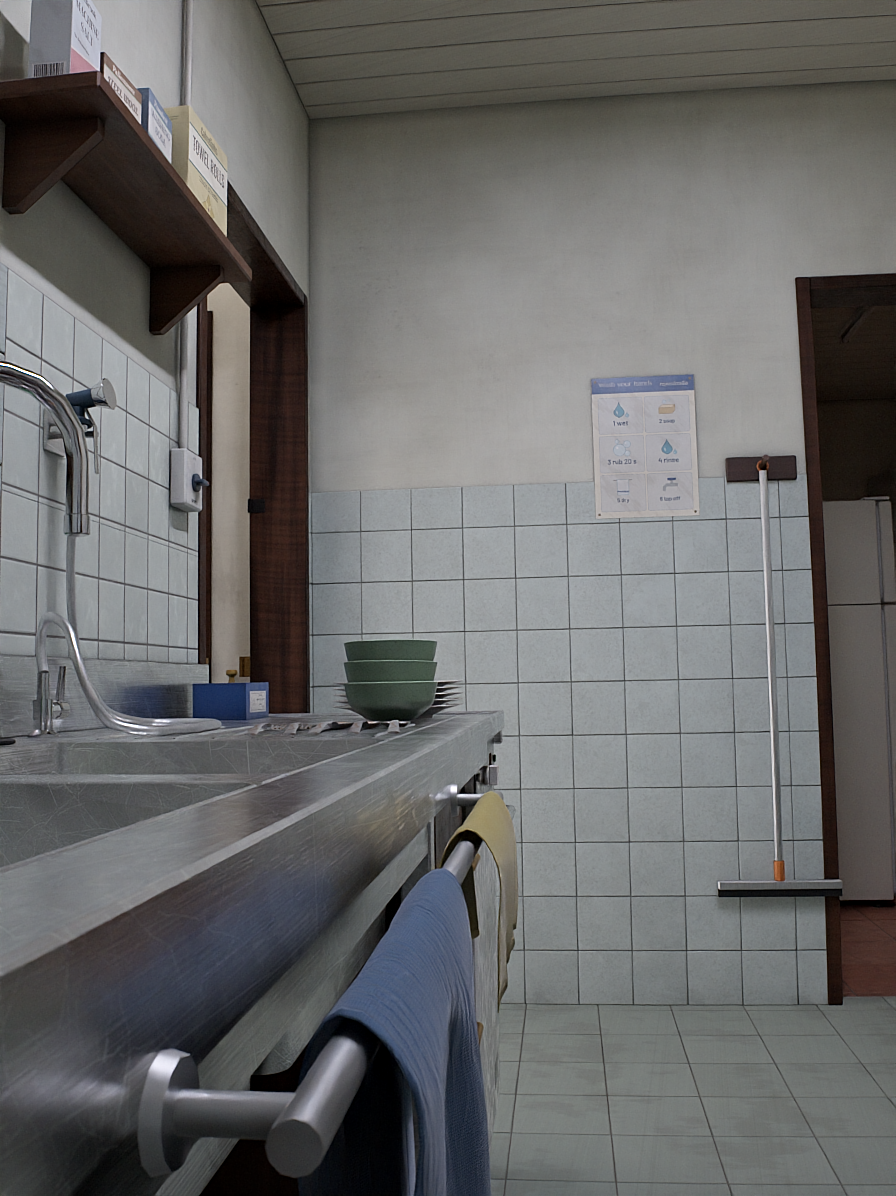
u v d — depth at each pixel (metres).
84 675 1.297
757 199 3.046
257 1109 0.288
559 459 3.050
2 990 0.214
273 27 2.750
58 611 1.518
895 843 4.006
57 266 1.548
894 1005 2.812
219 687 1.943
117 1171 0.351
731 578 2.962
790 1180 1.837
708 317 3.035
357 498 3.103
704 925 2.893
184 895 0.321
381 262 3.160
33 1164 0.223
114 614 1.711
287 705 2.980
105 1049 0.262
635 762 2.951
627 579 2.995
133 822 0.688
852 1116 2.102
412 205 3.163
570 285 3.088
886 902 4.111
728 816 2.910
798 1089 2.256
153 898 0.297
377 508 3.093
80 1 1.385
